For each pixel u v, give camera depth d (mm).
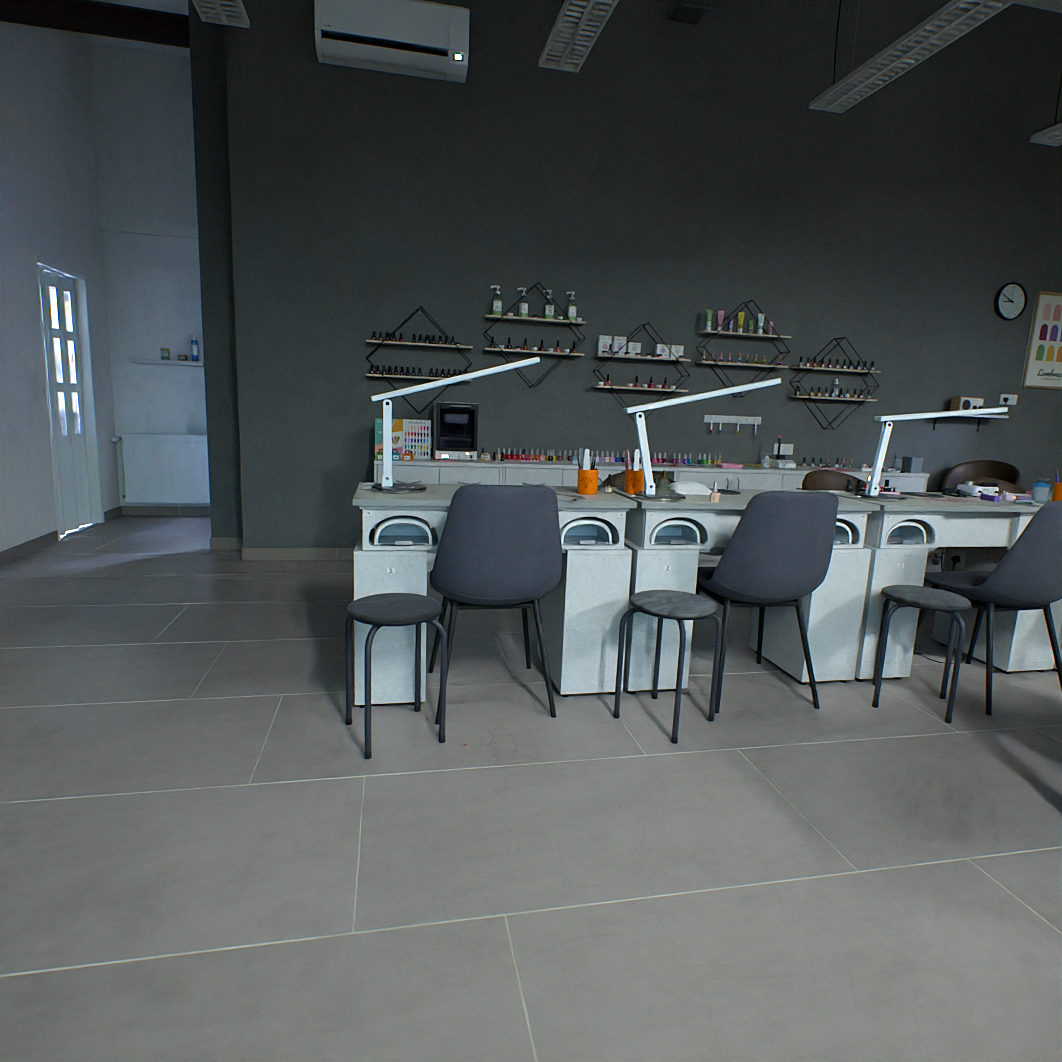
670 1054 1188
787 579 2490
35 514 4624
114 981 1287
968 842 1828
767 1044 1215
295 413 4514
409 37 4070
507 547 2270
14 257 4354
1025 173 5331
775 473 4835
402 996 1281
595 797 1966
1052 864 1751
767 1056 1192
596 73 4525
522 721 2421
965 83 5089
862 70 3940
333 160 4288
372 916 1476
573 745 2264
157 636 3109
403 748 2197
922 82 5016
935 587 2940
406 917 1478
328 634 3228
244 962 1343
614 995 1303
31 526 4573
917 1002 1316
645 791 2008
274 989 1284
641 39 4546
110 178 5575
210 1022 1212
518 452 4880
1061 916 1565
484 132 4445
